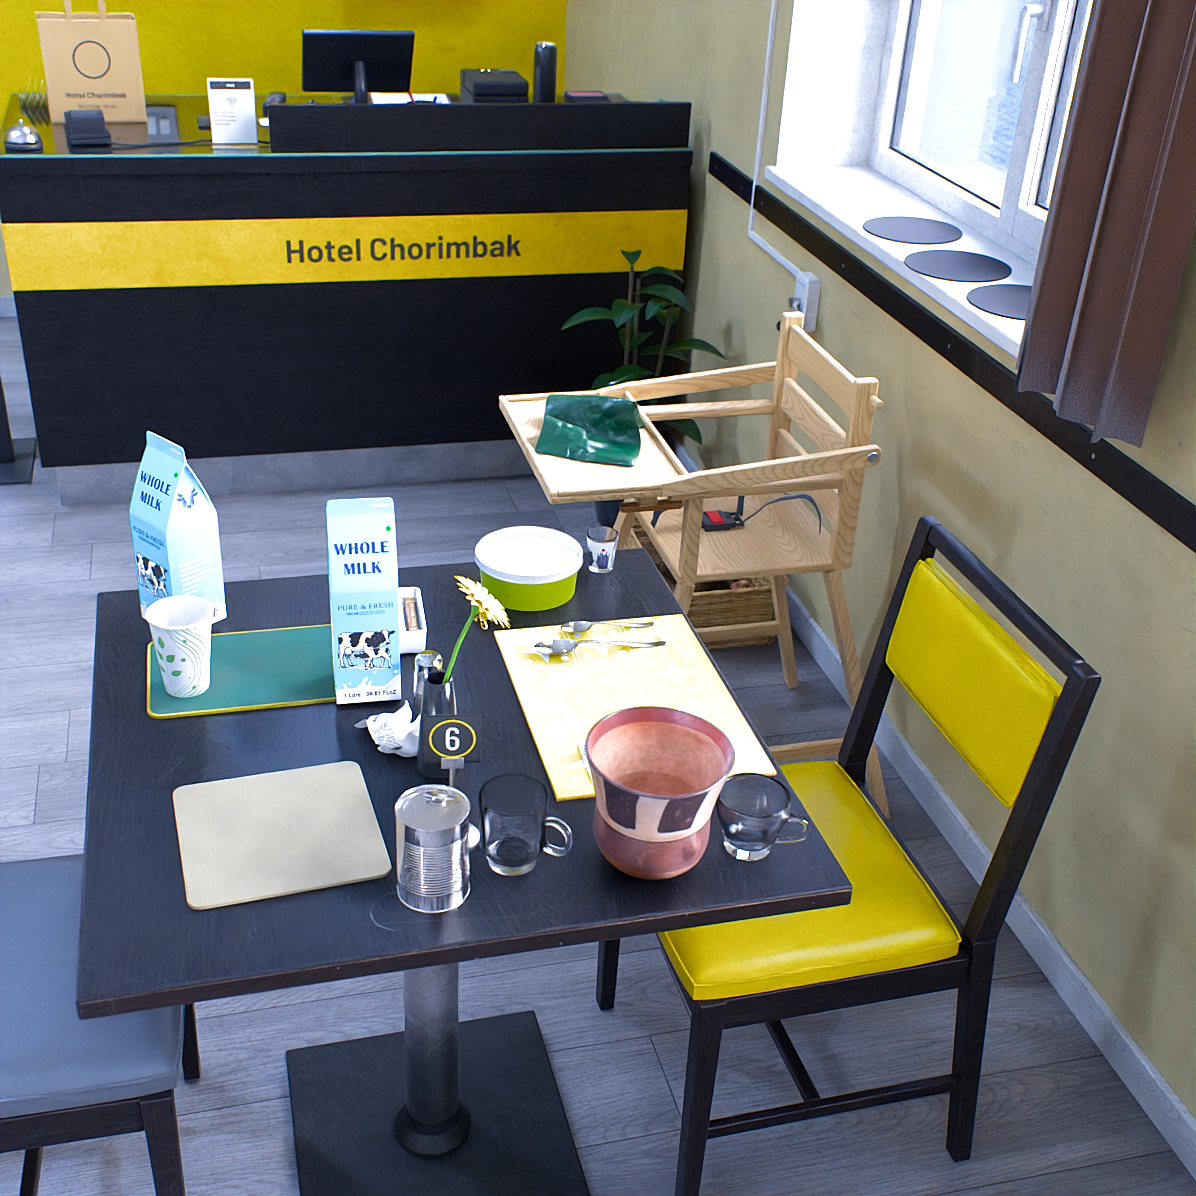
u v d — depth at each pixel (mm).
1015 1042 2430
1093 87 2018
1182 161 1890
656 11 4177
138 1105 1733
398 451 4093
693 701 1888
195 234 3622
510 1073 2297
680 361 4244
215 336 3764
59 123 3714
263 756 1752
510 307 3926
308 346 3839
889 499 3014
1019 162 2814
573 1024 2415
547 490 2431
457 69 5122
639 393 2817
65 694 3168
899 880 2055
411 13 4995
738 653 3440
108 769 1717
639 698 1888
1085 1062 2401
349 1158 2149
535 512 4027
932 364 2787
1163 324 1982
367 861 1590
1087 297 2073
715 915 1567
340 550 1759
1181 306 2077
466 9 5033
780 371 2829
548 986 2486
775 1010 1943
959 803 2842
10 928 1896
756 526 2775
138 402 3799
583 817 1680
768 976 1908
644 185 3853
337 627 1789
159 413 3827
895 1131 2260
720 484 2483
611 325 4026
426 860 1494
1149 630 2213
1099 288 2054
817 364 2675
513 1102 2249
